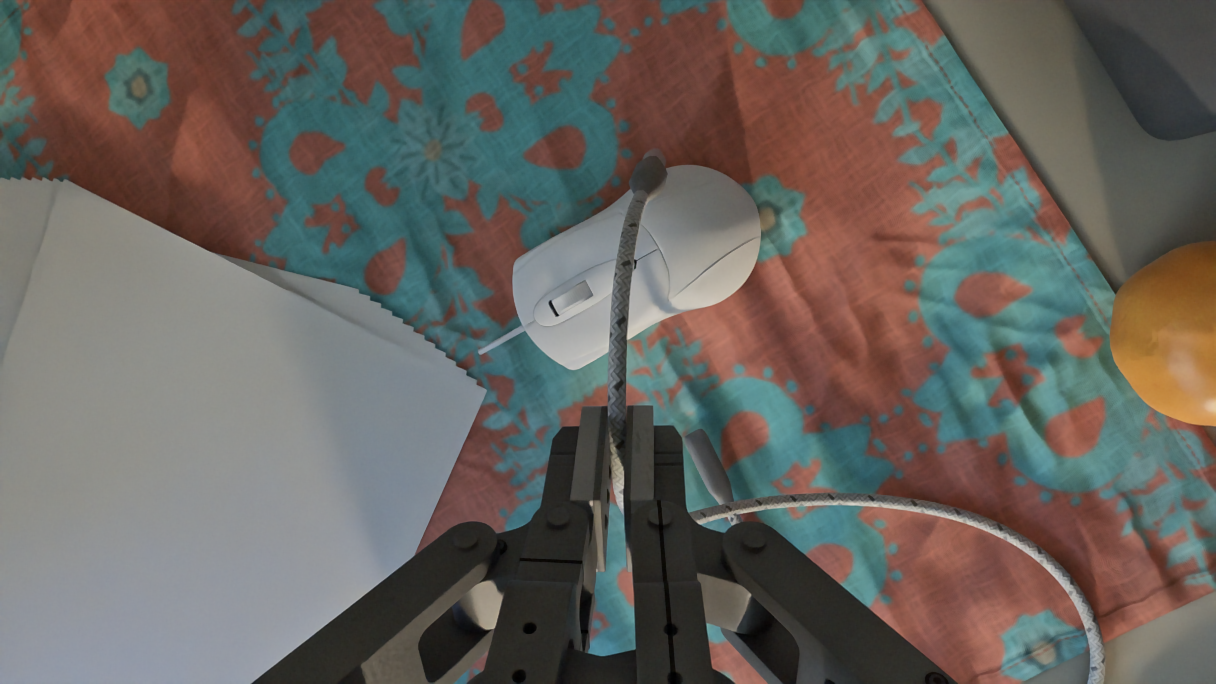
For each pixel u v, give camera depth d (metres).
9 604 0.357
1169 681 0.277
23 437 0.347
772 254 0.287
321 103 0.314
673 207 0.262
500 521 0.315
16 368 0.345
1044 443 0.276
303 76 0.314
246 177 0.323
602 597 0.310
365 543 0.325
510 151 0.302
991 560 0.283
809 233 0.285
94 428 0.341
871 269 0.282
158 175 0.329
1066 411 0.274
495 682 0.120
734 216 0.266
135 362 0.335
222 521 0.335
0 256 0.343
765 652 0.150
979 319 0.277
